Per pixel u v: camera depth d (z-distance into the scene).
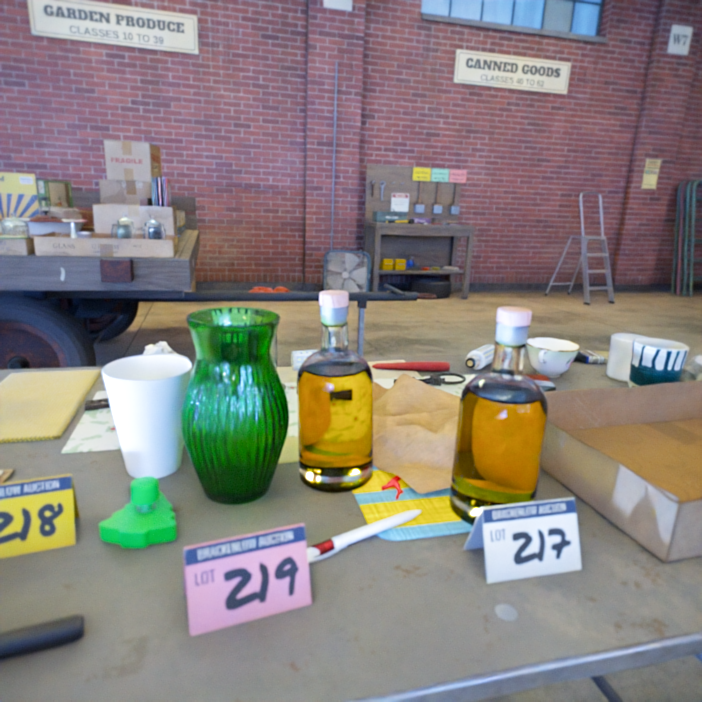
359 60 5.766
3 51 5.057
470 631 0.391
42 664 0.350
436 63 6.073
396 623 0.395
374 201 6.243
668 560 0.477
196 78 5.510
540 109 6.535
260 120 5.769
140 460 0.570
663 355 0.840
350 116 5.901
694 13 6.592
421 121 6.207
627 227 7.181
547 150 6.699
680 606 0.426
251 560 0.396
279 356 3.689
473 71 6.183
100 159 5.492
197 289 6.071
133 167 2.839
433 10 6.065
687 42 6.668
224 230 5.980
